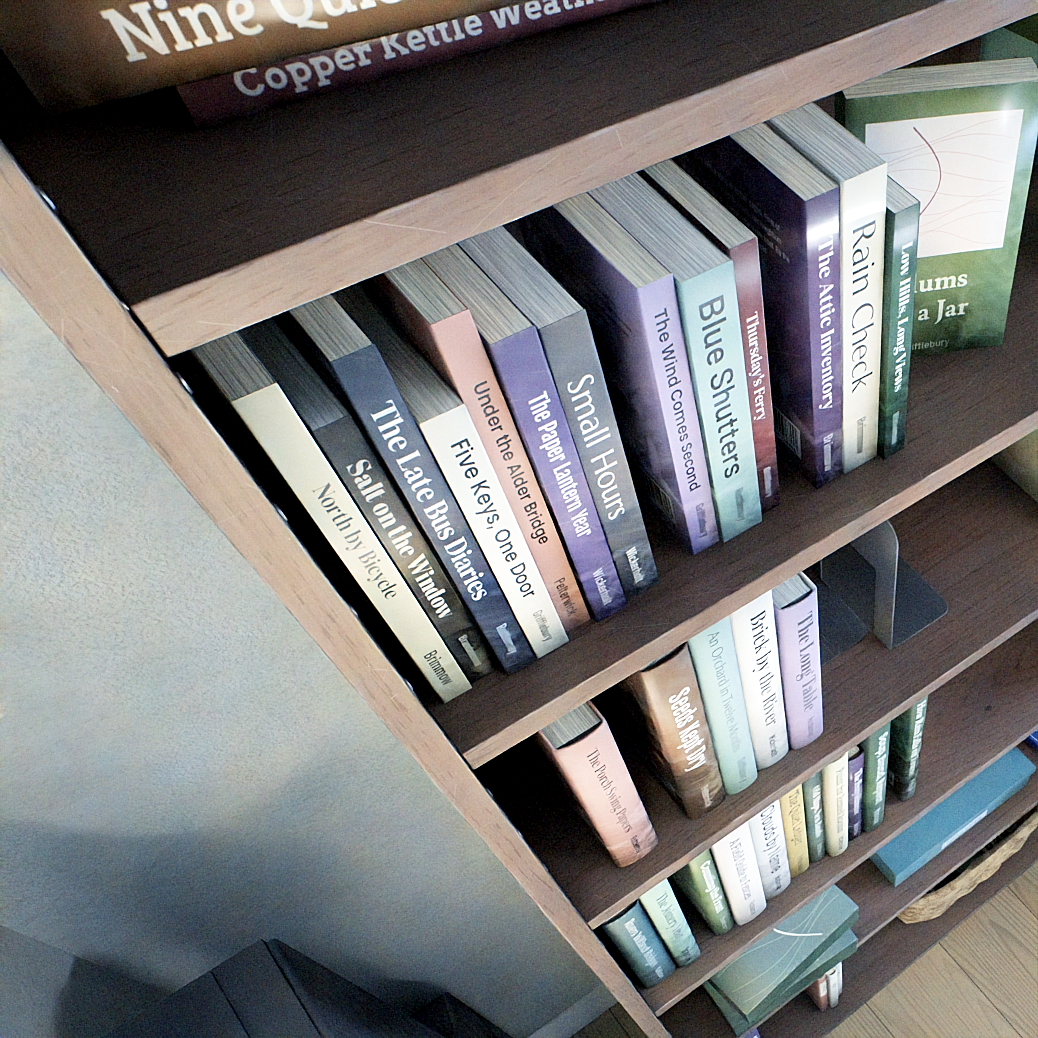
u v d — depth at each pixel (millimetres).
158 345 288
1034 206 765
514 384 413
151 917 889
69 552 618
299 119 320
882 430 614
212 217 296
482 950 1349
